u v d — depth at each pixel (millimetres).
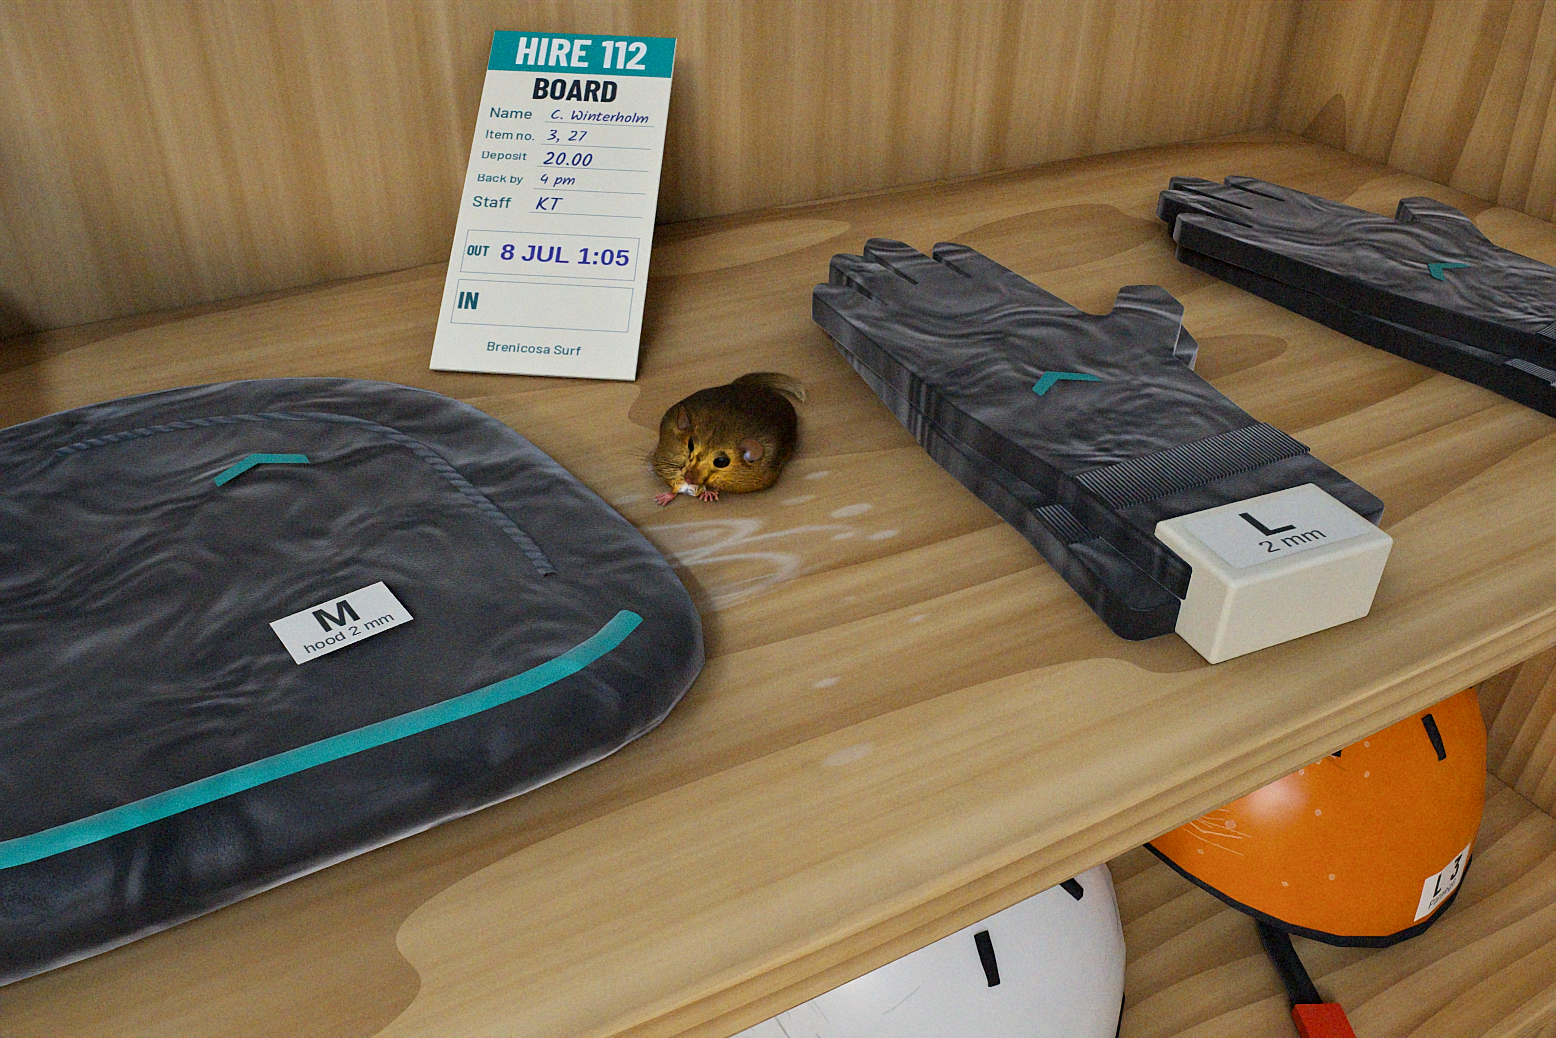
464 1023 246
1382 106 739
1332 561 340
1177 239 585
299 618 310
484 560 340
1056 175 711
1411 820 632
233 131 514
